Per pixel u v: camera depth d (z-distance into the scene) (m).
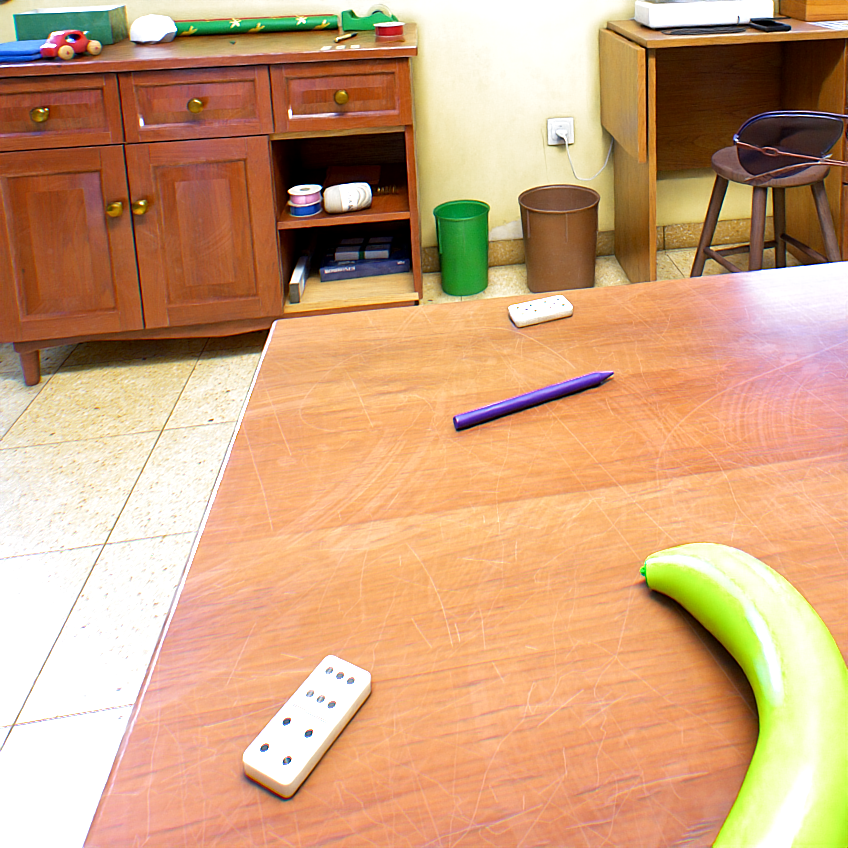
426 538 0.419
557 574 0.393
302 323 0.651
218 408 1.814
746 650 0.317
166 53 1.876
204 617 0.374
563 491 0.451
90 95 1.813
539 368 0.577
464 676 0.341
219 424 1.755
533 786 0.297
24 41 1.907
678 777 0.299
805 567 0.394
